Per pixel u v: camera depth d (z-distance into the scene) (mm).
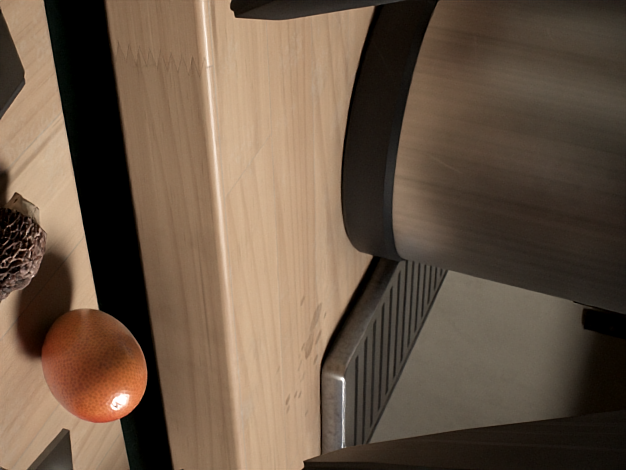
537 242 526
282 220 487
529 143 510
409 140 531
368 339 626
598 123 499
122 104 409
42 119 293
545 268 536
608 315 1184
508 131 513
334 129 526
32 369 317
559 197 509
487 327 1268
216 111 397
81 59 432
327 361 595
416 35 532
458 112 521
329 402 607
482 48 523
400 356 718
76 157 467
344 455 178
